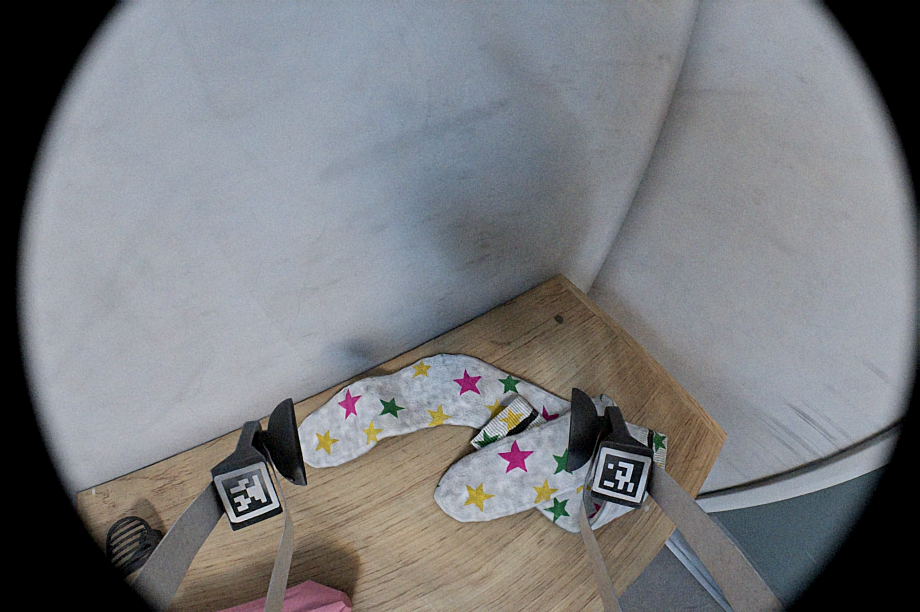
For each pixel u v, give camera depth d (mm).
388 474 177
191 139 65
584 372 249
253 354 149
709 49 164
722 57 158
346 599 94
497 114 144
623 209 346
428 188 154
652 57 171
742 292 245
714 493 322
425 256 191
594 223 317
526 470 172
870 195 80
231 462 55
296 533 131
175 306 96
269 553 114
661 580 378
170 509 107
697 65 186
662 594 347
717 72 172
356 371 232
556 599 112
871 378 95
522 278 298
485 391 226
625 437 78
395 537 143
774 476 214
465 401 218
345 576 116
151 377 101
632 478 68
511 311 299
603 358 260
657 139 275
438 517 157
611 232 372
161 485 117
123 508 82
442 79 112
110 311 68
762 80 136
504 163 174
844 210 111
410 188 147
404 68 99
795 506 170
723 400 298
